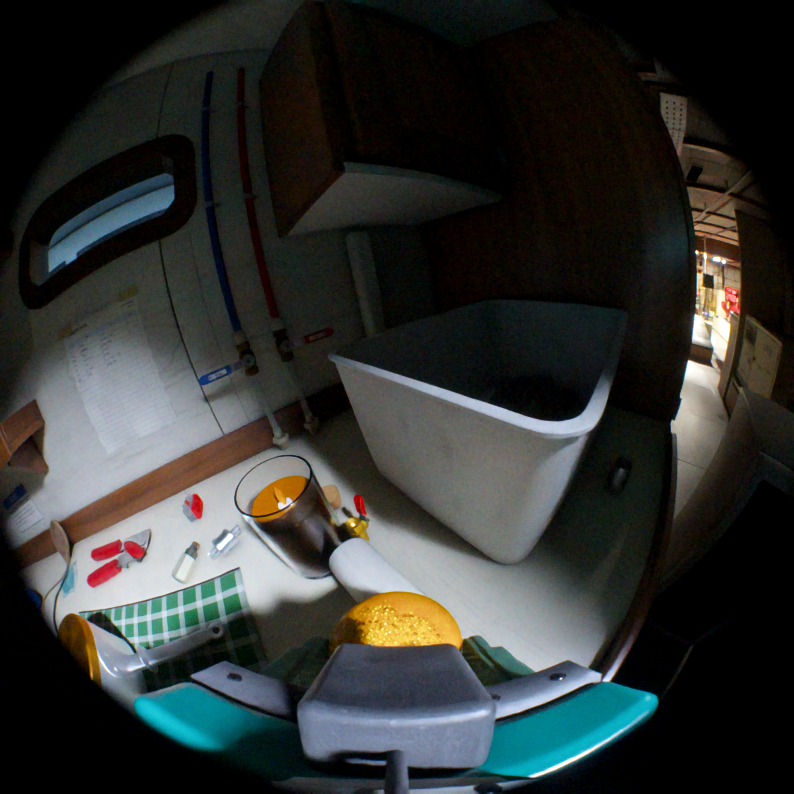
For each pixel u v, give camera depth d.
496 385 0.552
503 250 0.467
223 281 0.345
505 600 0.168
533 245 0.408
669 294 0.229
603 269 0.318
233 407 0.438
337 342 0.550
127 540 0.224
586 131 0.193
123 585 0.148
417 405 0.193
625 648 0.058
